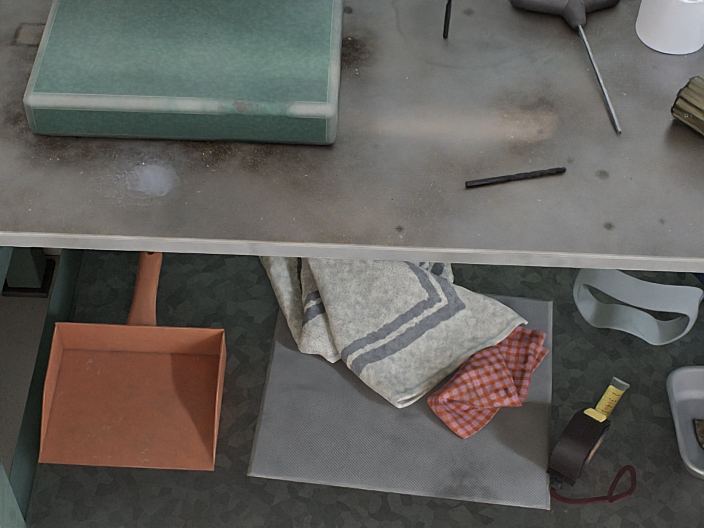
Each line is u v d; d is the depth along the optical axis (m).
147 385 1.420
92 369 1.432
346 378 1.439
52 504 1.321
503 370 1.429
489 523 1.321
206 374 1.432
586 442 1.322
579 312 1.513
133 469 1.353
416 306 1.469
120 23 0.878
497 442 1.387
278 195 0.823
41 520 1.308
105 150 0.847
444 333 1.469
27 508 1.334
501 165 0.847
